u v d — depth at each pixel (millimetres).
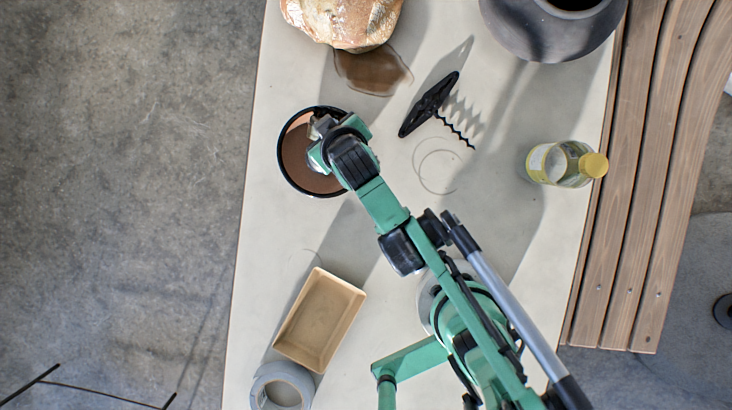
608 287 984
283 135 646
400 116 692
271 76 698
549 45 538
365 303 732
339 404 756
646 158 944
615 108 948
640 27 911
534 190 693
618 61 924
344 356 745
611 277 981
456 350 513
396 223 410
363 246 721
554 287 709
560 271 705
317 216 720
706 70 913
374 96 691
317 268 704
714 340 1312
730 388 1327
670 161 952
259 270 737
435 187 702
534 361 725
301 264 731
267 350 753
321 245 725
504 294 336
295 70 694
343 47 633
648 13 907
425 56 679
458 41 673
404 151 698
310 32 641
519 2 517
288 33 688
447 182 700
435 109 671
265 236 729
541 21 517
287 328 735
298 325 741
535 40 538
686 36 908
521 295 714
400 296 727
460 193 700
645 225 962
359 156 407
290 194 718
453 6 668
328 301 733
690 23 905
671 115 929
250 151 714
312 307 736
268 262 734
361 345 741
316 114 632
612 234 969
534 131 682
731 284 1288
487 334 352
